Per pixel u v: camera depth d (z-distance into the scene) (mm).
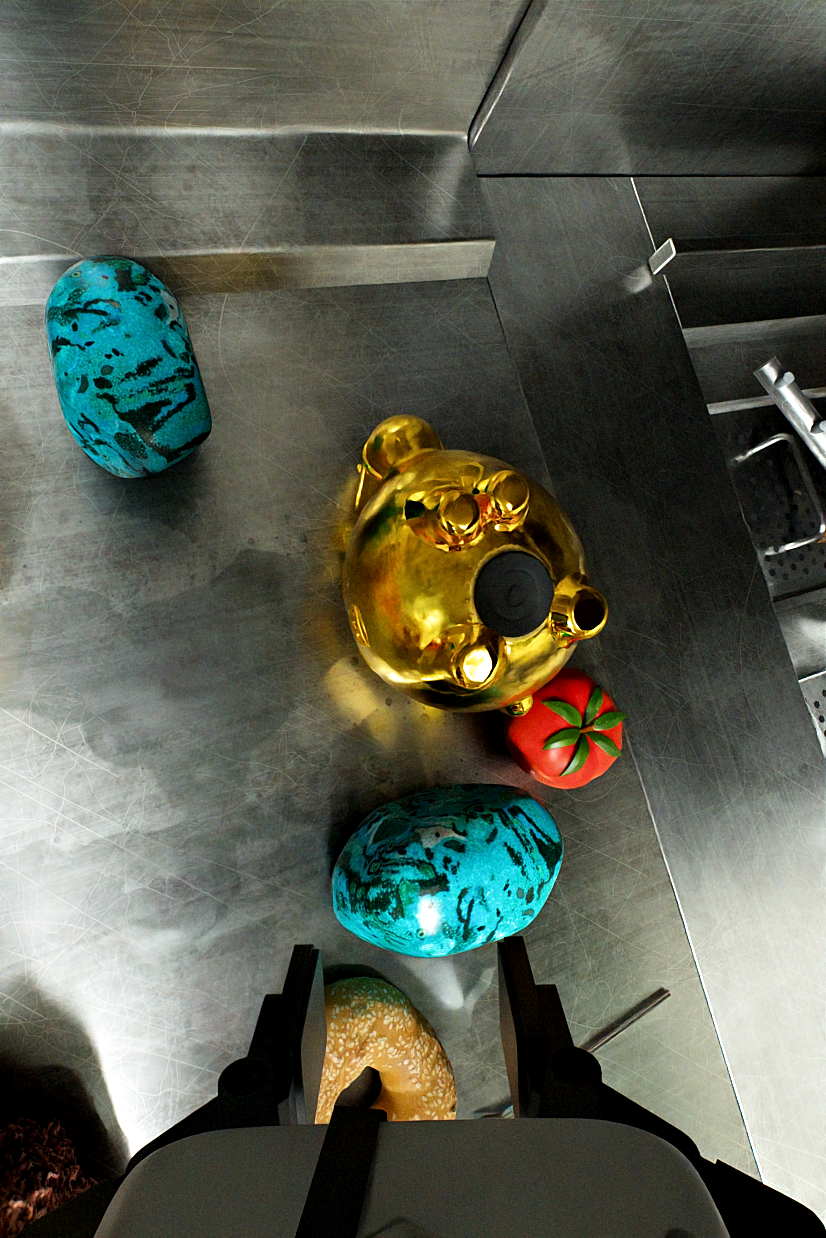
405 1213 109
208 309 356
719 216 485
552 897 354
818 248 480
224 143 354
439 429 385
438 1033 324
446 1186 113
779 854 401
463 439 388
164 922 298
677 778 389
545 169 438
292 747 328
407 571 263
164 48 306
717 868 386
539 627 266
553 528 272
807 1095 377
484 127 390
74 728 301
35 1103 273
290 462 354
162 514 330
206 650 324
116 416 271
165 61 312
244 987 303
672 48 371
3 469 312
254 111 349
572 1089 148
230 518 340
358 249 370
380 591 271
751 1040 373
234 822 314
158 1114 284
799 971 390
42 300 330
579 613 264
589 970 352
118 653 312
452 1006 328
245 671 328
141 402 273
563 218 441
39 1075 275
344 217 368
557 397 413
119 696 309
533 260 427
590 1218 107
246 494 344
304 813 324
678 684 401
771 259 477
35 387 323
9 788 290
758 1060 372
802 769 417
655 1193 111
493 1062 329
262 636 334
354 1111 127
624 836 372
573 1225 106
